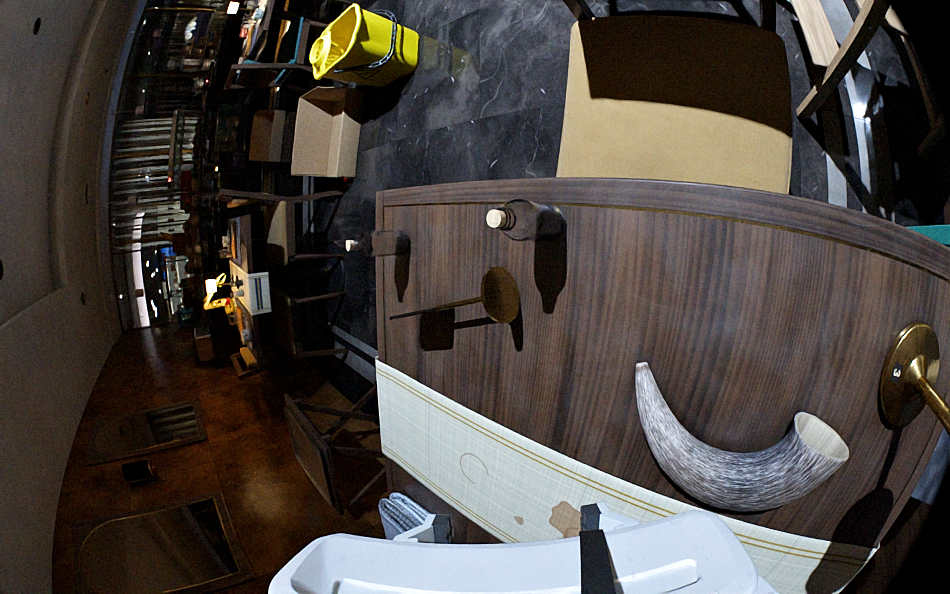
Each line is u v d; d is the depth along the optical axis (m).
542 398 0.372
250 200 1.791
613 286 0.294
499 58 1.129
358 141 1.976
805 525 0.120
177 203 3.653
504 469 0.430
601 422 0.316
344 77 1.512
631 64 0.425
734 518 0.192
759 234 0.182
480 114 1.258
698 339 0.235
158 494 1.101
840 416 0.117
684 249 0.237
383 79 1.592
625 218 0.274
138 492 1.047
